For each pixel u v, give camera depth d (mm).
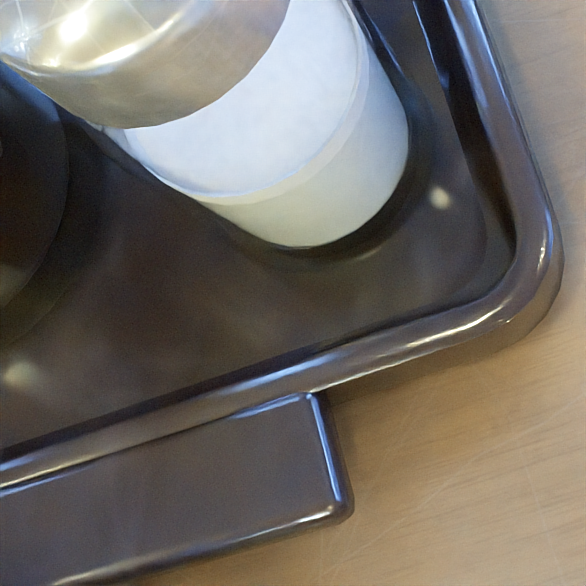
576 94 192
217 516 178
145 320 202
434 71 196
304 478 175
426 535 184
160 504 181
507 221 184
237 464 178
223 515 177
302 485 174
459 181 190
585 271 185
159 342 201
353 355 176
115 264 207
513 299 170
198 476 180
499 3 200
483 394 186
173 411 184
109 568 182
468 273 186
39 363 207
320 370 178
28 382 207
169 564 180
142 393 200
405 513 186
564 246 187
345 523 189
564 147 191
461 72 192
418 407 189
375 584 185
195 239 203
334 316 192
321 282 194
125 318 204
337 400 186
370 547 187
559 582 176
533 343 185
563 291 186
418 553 184
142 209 207
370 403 192
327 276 194
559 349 184
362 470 190
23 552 187
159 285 203
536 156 192
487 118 178
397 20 200
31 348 209
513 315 171
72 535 185
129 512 182
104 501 184
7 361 210
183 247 203
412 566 184
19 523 188
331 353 178
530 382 184
